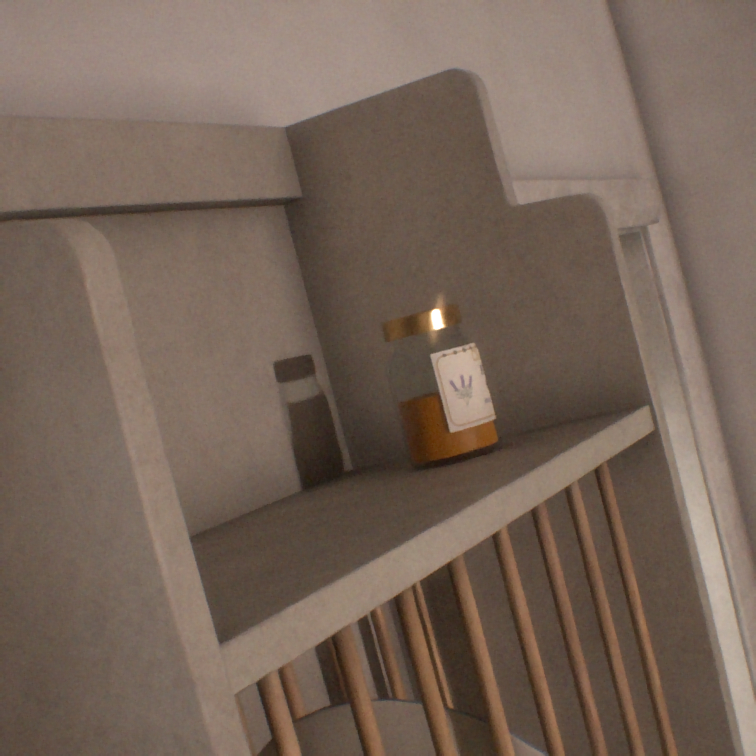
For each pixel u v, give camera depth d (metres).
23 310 0.478
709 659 1.006
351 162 1.083
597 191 1.844
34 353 0.478
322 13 1.286
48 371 0.476
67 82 0.919
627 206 1.955
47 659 0.494
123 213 0.921
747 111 2.153
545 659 1.064
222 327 0.997
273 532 0.806
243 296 1.031
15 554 0.494
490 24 1.692
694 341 2.114
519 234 1.030
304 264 1.112
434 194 1.056
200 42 1.083
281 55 1.197
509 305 1.041
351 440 1.114
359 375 1.103
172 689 0.470
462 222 1.049
